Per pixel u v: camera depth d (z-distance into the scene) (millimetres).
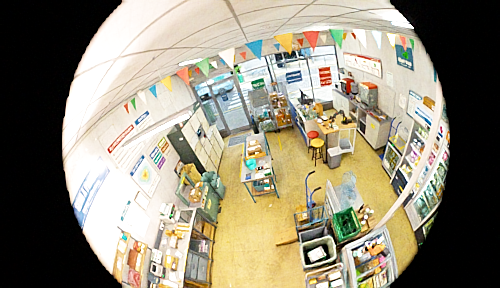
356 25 1609
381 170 2491
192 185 2881
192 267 1587
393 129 2414
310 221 2262
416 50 744
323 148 3797
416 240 742
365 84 2801
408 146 1523
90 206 717
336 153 3134
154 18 306
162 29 465
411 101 1500
